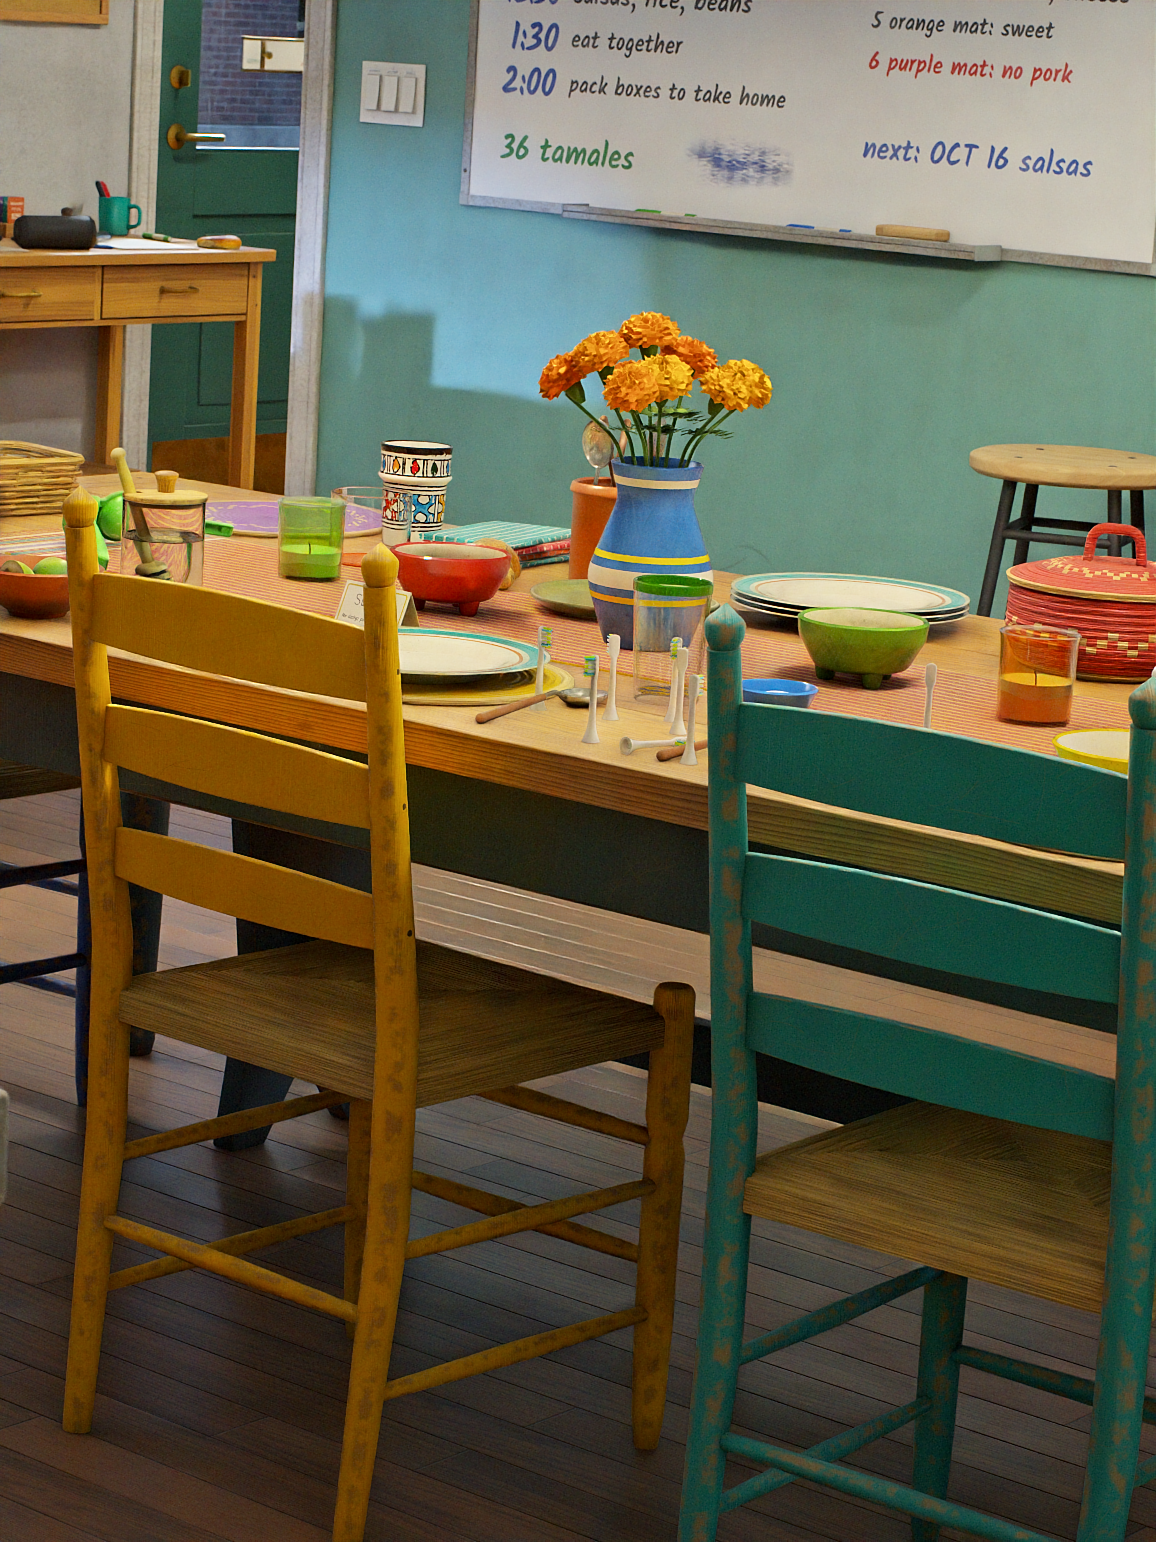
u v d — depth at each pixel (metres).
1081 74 6.253
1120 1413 2.933
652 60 6.817
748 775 3.034
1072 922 2.881
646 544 3.770
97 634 3.508
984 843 3.006
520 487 7.149
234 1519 3.495
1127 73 6.197
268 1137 4.670
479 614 3.976
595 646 3.816
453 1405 3.813
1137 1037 2.858
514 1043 3.496
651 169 6.847
